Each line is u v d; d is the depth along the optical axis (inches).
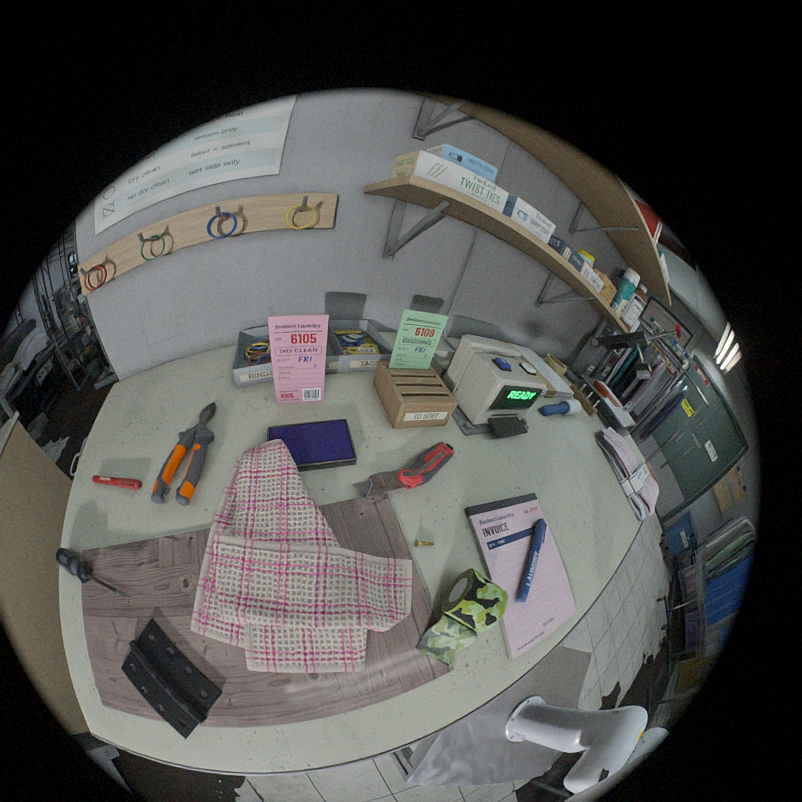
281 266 13.26
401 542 10.86
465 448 14.82
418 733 6.26
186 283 10.85
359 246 13.47
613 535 13.51
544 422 18.95
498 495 13.33
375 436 14.03
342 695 6.98
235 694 6.09
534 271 16.60
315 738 5.72
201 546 9.07
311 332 10.57
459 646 8.36
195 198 4.93
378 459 13.20
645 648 33.36
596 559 12.02
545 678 13.18
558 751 19.22
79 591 5.52
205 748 4.00
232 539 8.80
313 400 14.60
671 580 51.88
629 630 38.93
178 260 8.80
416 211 10.96
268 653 7.29
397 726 6.44
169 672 5.51
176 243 7.20
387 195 8.91
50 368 34.44
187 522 9.55
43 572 13.91
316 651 7.70
